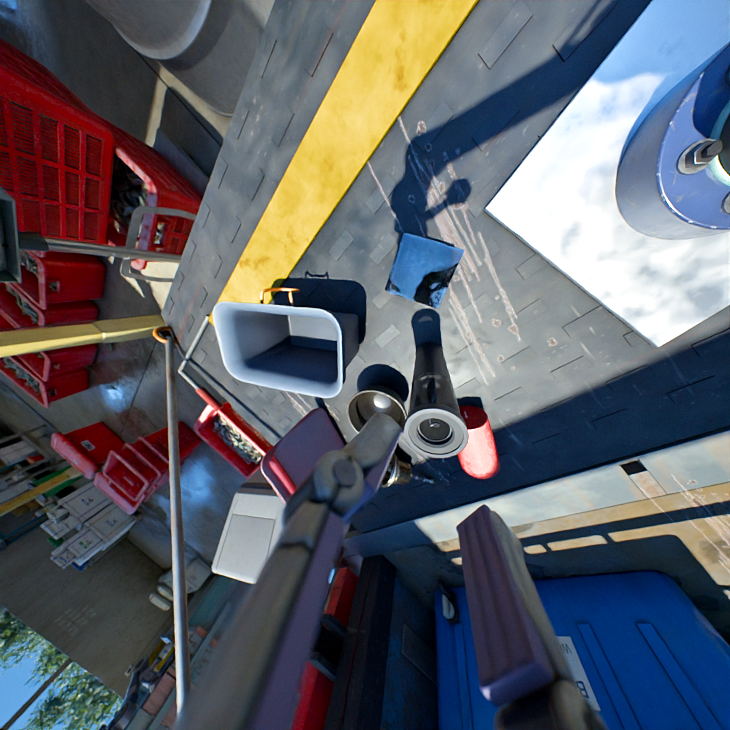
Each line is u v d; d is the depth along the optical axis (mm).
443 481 453
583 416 326
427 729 471
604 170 222
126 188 855
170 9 606
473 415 341
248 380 309
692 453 303
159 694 1283
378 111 259
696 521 336
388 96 252
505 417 362
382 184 289
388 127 262
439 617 546
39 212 671
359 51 245
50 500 3667
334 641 521
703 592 377
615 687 327
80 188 700
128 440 2554
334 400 456
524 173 240
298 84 284
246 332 322
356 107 264
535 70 218
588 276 256
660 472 324
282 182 320
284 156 312
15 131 547
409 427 166
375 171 287
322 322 390
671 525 349
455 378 362
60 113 577
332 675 460
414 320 346
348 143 279
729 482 303
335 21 250
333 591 618
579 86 214
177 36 659
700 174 178
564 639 393
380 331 369
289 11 278
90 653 3385
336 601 585
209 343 501
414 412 159
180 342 540
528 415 350
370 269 336
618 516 370
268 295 399
